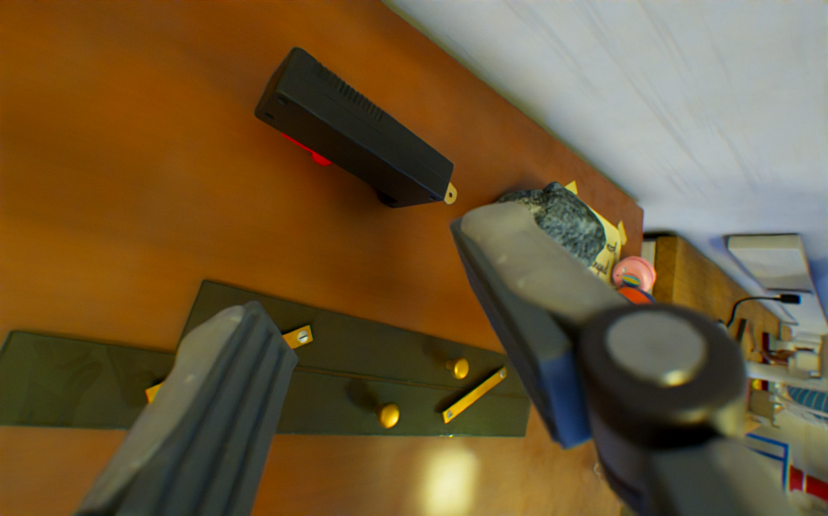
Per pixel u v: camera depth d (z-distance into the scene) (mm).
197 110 185
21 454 142
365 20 252
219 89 192
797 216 539
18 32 144
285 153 214
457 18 283
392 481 259
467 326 312
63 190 152
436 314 289
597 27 267
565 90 347
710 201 543
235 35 197
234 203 196
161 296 174
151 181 172
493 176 339
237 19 198
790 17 230
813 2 217
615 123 386
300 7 222
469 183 317
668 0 235
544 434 387
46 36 149
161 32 176
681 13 243
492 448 331
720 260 884
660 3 238
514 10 266
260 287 204
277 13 212
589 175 464
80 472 154
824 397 667
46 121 149
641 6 243
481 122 329
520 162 367
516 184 362
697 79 300
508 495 345
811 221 548
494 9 268
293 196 217
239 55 199
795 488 2769
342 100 174
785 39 247
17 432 142
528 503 366
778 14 230
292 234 216
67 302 152
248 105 201
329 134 178
